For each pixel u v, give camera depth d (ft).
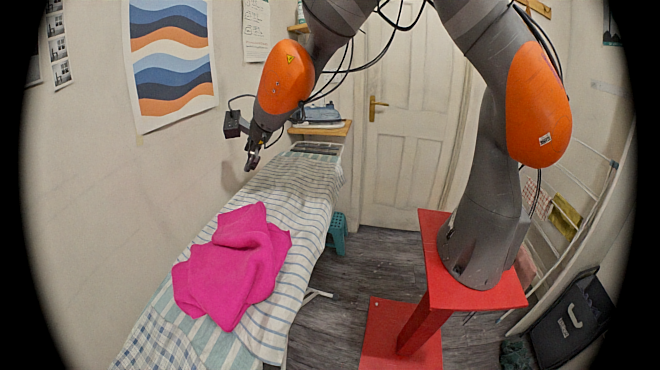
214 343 0.637
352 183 4.406
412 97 3.488
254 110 1.303
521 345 1.292
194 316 0.708
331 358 2.402
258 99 1.231
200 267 0.921
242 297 0.766
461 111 3.143
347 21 0.863
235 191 2.076
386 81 3.542
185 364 0.486
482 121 0.970
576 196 1.329
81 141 0.378
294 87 1.091
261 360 0.619
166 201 1.113
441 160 3.791
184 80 1.188
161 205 1.060
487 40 0.572
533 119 0.476
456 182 3.554
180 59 1.100
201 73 1.365
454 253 1.129
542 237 2.269
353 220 4.869
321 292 3.476
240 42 1.842
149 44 0.775
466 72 2.800
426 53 3.054
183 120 1.253
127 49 0.607
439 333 2.391
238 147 2.087
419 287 3.381
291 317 0.873
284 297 0.921
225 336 0.686
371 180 4.578
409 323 2.129
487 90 0.873
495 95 0.677
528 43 0.415
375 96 3.733
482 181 0.970
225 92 1.752
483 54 0.630
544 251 2.103
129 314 0.599
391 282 3.624
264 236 1.002
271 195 1.831
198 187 1.488
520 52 0.453
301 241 1.288
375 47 3.316
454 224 1.216
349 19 0.857
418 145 3.878
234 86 1.884
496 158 0.913
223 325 0.663
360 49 3.154
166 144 1.097
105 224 0.549
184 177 1.312
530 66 0.429
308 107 3.407
